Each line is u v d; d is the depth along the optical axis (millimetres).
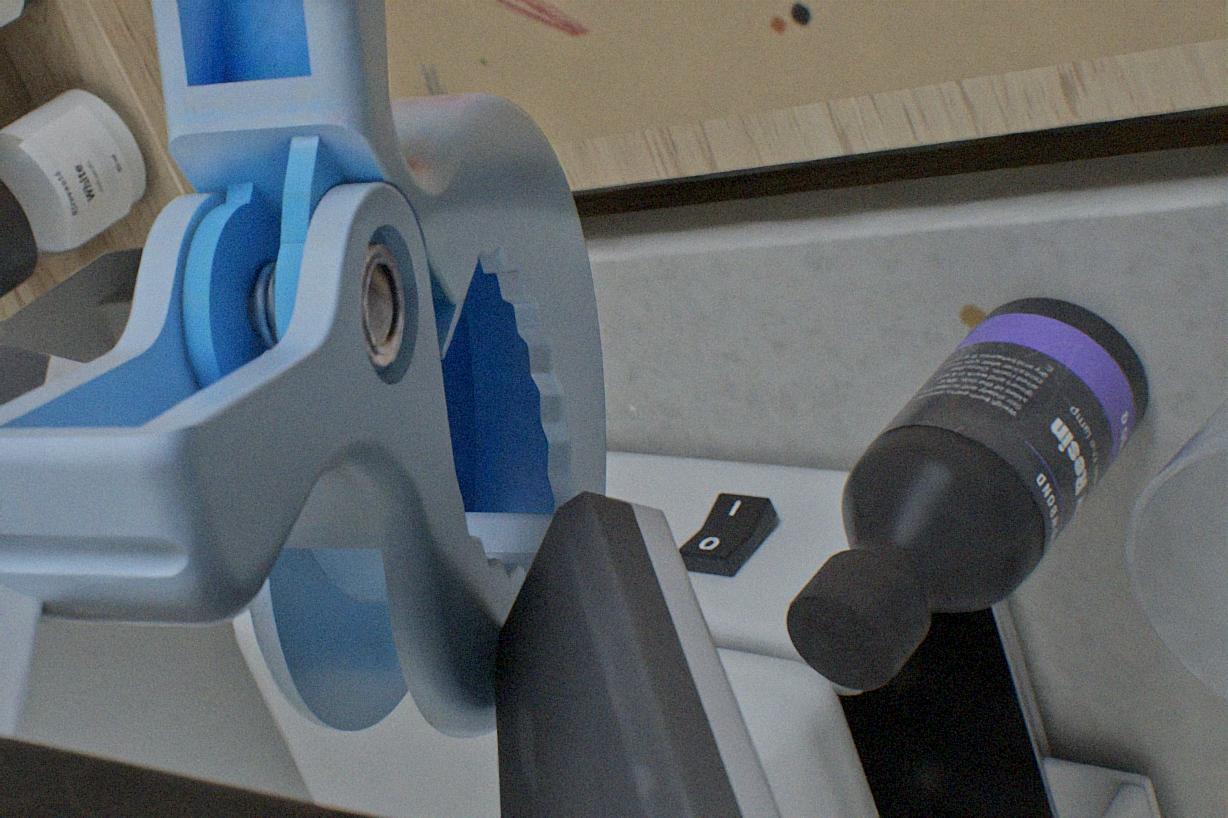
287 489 125
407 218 147
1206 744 466
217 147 145
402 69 527
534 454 204
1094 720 486
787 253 470
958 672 490
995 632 474
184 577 115
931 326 453
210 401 118
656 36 461
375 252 143
